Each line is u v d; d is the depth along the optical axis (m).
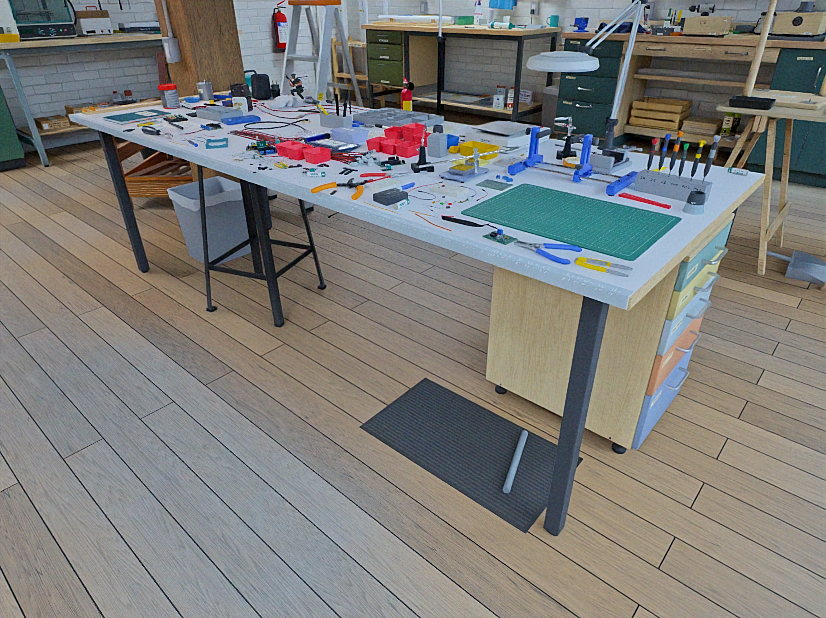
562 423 1.176
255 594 1.225
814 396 1.806
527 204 1.257
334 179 1.450
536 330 1.587
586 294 0.930
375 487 1.488
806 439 1.633
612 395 1.495
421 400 1.800
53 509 1.433
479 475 1.518
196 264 2.733
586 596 1.215
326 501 1.448
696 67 4.472
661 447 1.610
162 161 3.874
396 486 1.491
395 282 2.544
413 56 5.719
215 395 1.836
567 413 1.155
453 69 6.041
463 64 5.931
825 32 3.663
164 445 1.634
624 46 4.136
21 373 1.953
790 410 1.747
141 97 5.182
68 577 1.265
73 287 2.527
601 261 0.978
